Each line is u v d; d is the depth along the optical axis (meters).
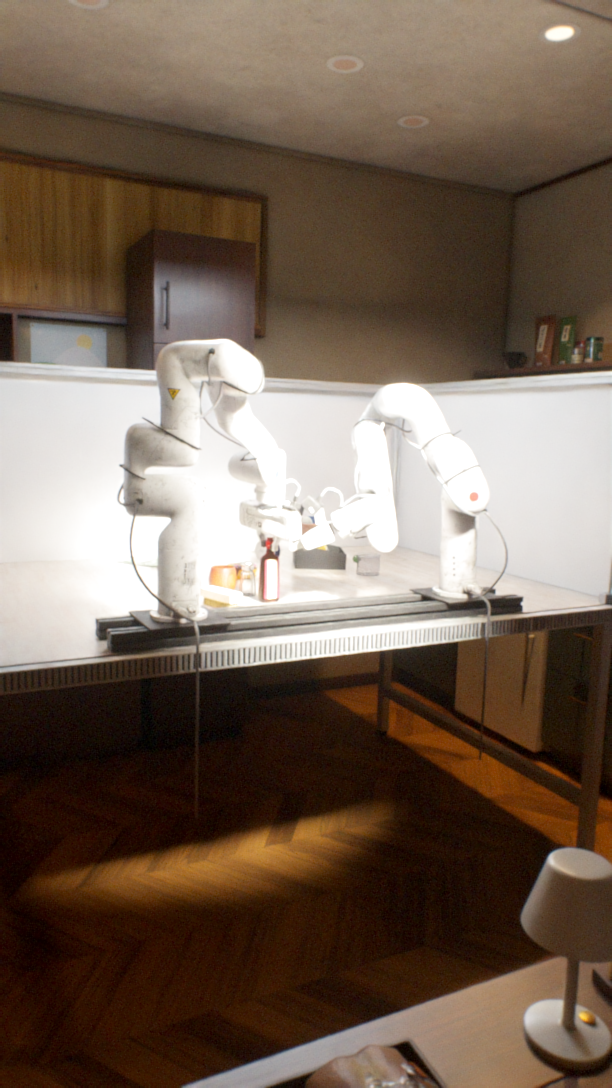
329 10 2.320
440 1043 0.709
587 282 3.623
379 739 3.335
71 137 3.096
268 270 3.522
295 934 2.030
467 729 2.881
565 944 0.667
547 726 3.094
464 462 1.938
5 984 1.820
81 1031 1.686
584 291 3.641
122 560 2.724
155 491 1.669
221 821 2.602
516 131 3.200
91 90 2.922
